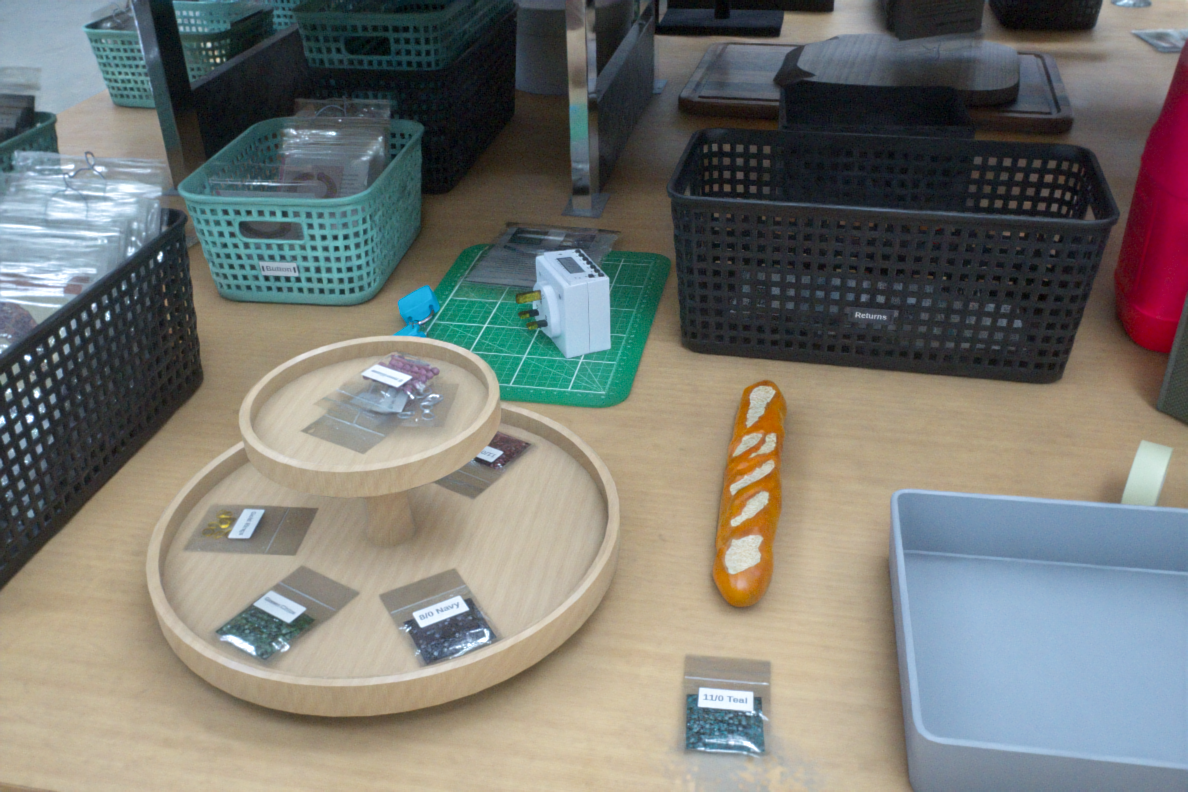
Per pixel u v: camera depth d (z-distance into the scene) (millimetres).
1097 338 983
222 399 936
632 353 977
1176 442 843
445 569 701
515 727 625
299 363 724
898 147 1003
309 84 1275
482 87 1386
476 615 656
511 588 684
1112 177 1308
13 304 816
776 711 629
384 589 687
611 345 990
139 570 750
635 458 845
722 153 1044
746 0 2064
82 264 837
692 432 874
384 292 1101
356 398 692
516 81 1674
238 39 1604
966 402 899
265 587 691
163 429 899
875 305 910
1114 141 1413
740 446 812
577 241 1160
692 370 955
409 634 652
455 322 1036
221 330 1042
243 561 713
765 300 931
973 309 992
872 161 1014
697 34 1927
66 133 1561
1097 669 644
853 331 929
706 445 858
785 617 694
